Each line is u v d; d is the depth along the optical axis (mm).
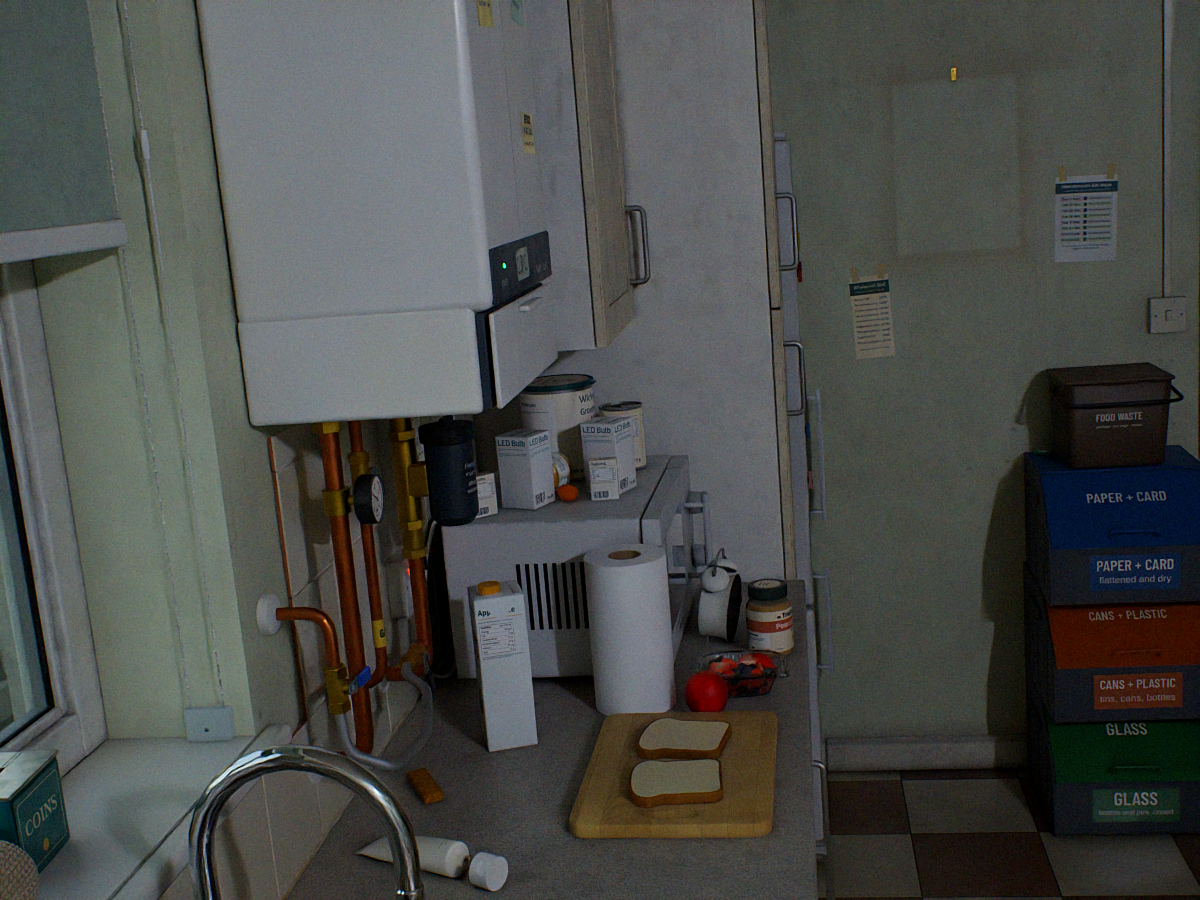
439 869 1582
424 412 1533
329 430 1591
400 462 1891
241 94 1483
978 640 3744
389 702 2005
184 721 1550
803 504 3128
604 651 2002
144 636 1535
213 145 1512
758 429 2547
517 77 1707
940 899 3167
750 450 2557
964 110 3470
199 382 1466
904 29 3449
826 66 3490
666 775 1739
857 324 3611
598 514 2122
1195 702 3293
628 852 1617
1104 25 3389
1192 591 3236
